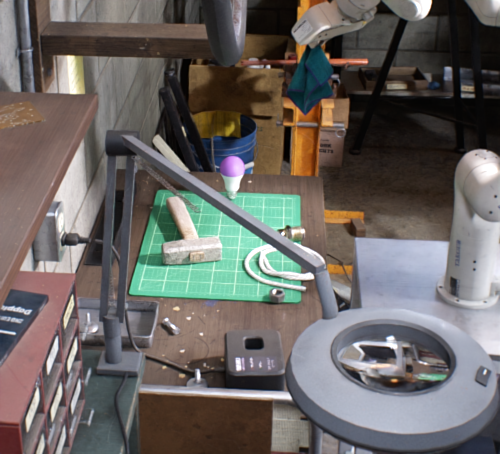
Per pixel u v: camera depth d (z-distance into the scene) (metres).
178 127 3.482
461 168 1.852
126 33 1.644
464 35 4.883
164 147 3.343
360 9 1.848
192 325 1.917
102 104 2.359
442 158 4.462
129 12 2.718
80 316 1.940
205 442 1.381
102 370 1.267
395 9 1.813
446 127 4.786
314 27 1.852
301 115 3.300
